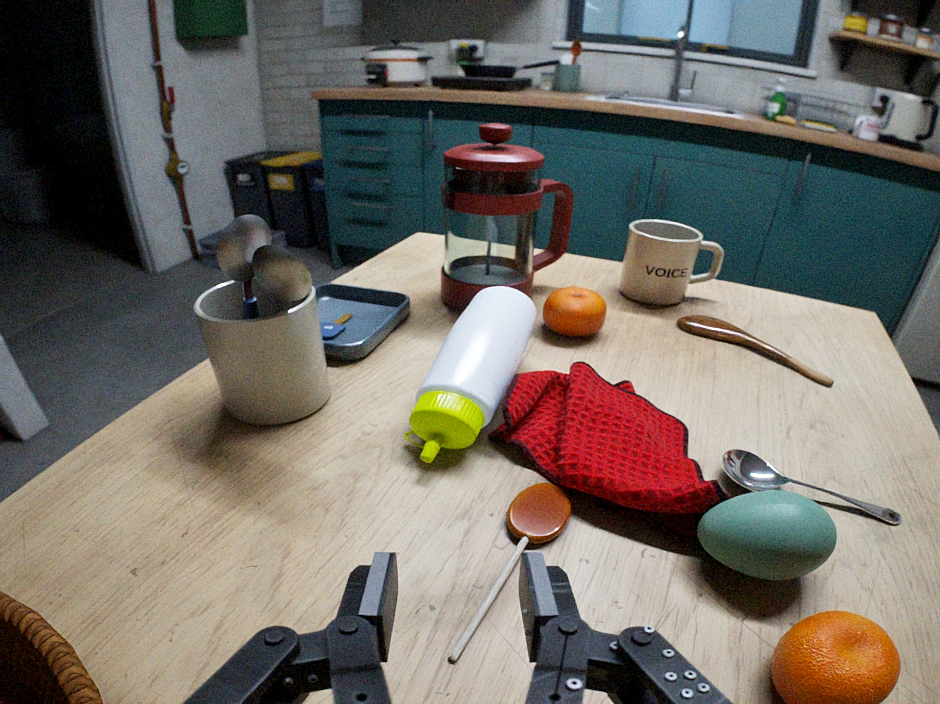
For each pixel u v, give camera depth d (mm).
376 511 334
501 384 393
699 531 292
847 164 1457
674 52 1875
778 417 428
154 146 2176
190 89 2227
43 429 1408
